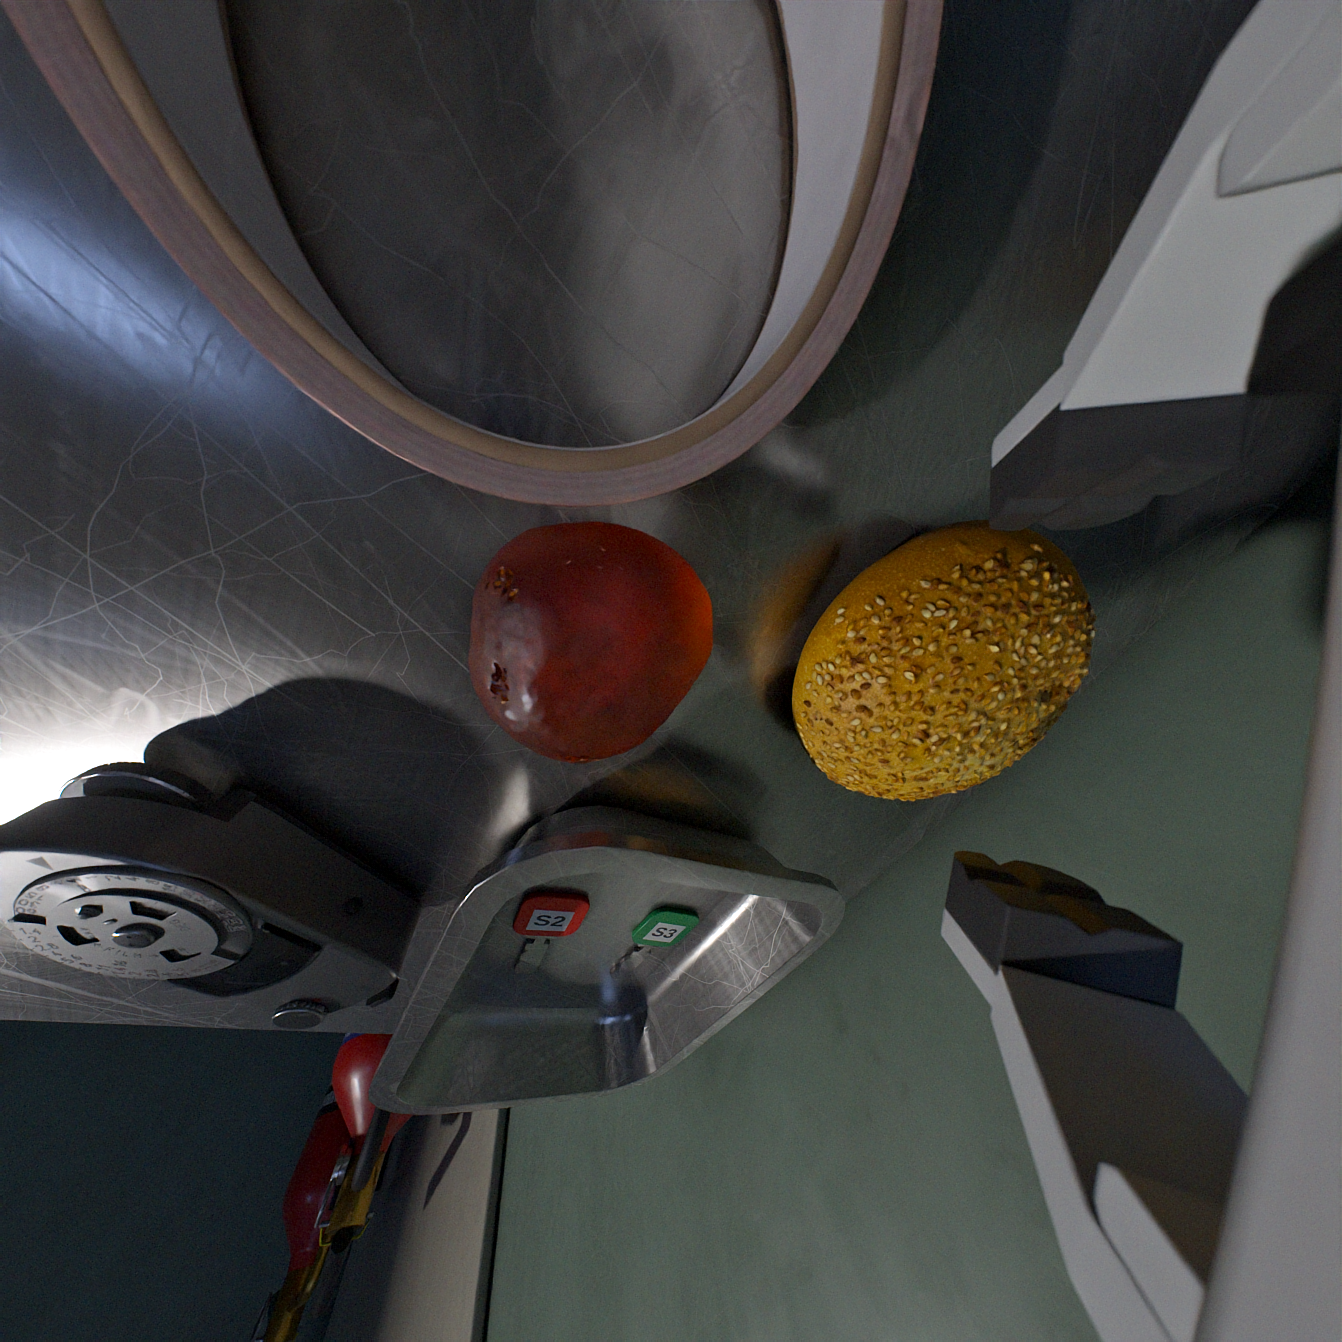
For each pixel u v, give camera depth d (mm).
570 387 57
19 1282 384
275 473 54
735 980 126
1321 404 89
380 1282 380
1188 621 117
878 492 76
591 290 51
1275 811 89
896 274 58
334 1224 295
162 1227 456
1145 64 50
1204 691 108
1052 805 127
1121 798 114
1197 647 113
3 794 66
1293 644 97
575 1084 138
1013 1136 102
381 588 65
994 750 70
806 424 66
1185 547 104
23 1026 510
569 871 68
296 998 81
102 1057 530
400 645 70
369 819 88
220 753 72
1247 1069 78
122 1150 481
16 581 52
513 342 52
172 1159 498
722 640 85
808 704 81
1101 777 120
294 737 74
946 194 54
